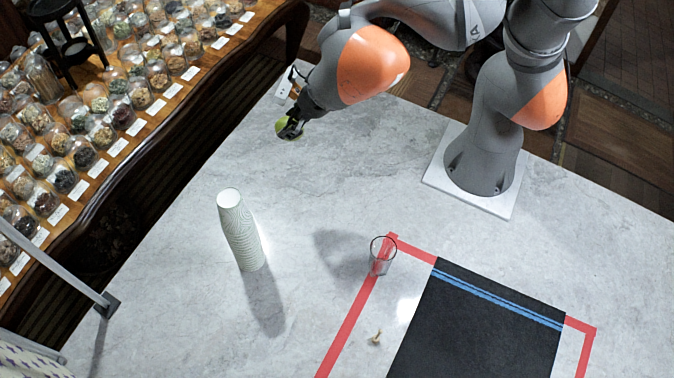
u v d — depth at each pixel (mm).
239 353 999
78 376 930
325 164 1325
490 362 998
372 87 700
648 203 2228
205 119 2435
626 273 1140
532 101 917
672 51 3163
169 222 1192
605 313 1071
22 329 1689
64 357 953
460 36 661
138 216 1977
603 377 968
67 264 1815
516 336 1035
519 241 1197
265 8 1820
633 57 3035
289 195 1258
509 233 1211
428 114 1460
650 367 975
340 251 1164
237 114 2463
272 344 1016
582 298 1098
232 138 1370
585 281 1127
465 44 678
